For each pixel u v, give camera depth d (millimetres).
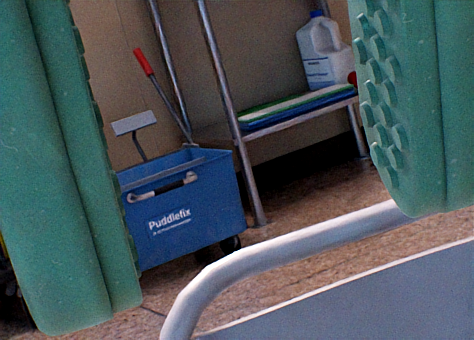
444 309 1060
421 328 1059
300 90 5136
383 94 141
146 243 4117
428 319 1059
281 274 3927
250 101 5051
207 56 4969
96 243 134
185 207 4164
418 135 138
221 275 1004
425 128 137
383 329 1051
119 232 134
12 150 125
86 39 4771
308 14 5133
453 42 132
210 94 4982
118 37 4821
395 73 134
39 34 119
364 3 137
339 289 1037
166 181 4130
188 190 4167
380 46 137
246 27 5028
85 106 124
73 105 124
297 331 1028
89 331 3887
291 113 4659
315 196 4776
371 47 140
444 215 4067
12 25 116
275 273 3954
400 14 129
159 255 4140
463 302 1062
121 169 4443
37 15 118
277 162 5106
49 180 127
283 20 5091
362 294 1043
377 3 135
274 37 5079
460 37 132
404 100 136
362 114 152
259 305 3688
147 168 4441
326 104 4704
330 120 5197
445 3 129
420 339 1060
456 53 133
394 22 131
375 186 4676
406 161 142
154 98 4890
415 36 130
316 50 4960
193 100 4955
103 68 4803
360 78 151
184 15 4922
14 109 122
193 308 995
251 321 1014
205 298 999
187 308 994
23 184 127
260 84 5064
